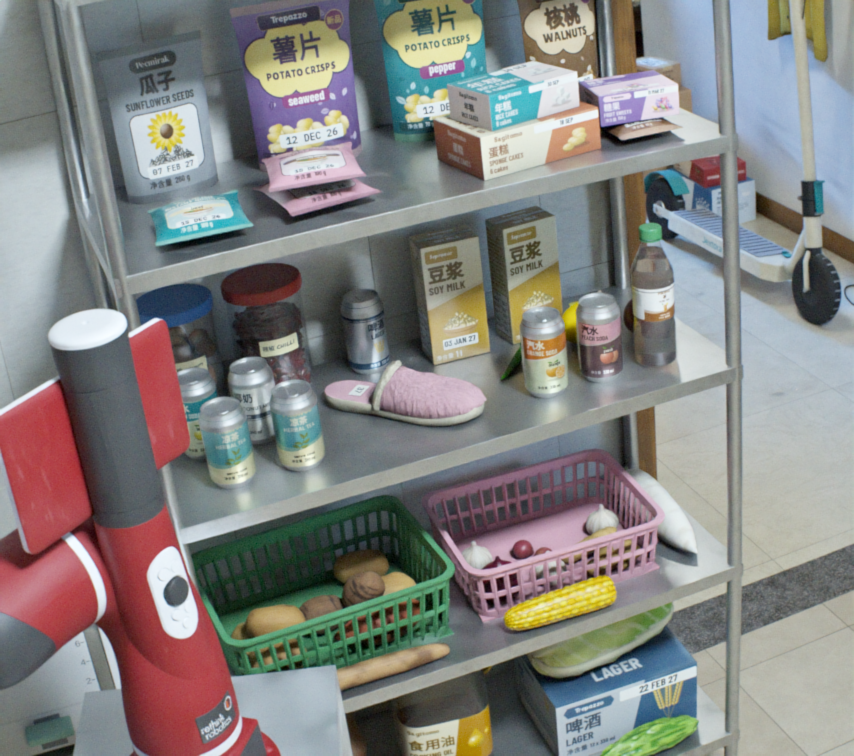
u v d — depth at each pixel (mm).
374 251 2231
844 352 3964
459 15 2007
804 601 2937
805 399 3742
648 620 2385
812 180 4047
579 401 2041
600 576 2179
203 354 2050
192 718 1537
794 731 2570
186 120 1918
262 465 1973
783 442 3552
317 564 2384
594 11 2217
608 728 2380
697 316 4292
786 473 3415
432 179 1883
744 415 3703
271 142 1969
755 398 3780
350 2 2065
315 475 1932
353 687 2071
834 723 2572
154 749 1551
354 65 2104
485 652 2115
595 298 2070
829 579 2996
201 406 1900
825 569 3031
